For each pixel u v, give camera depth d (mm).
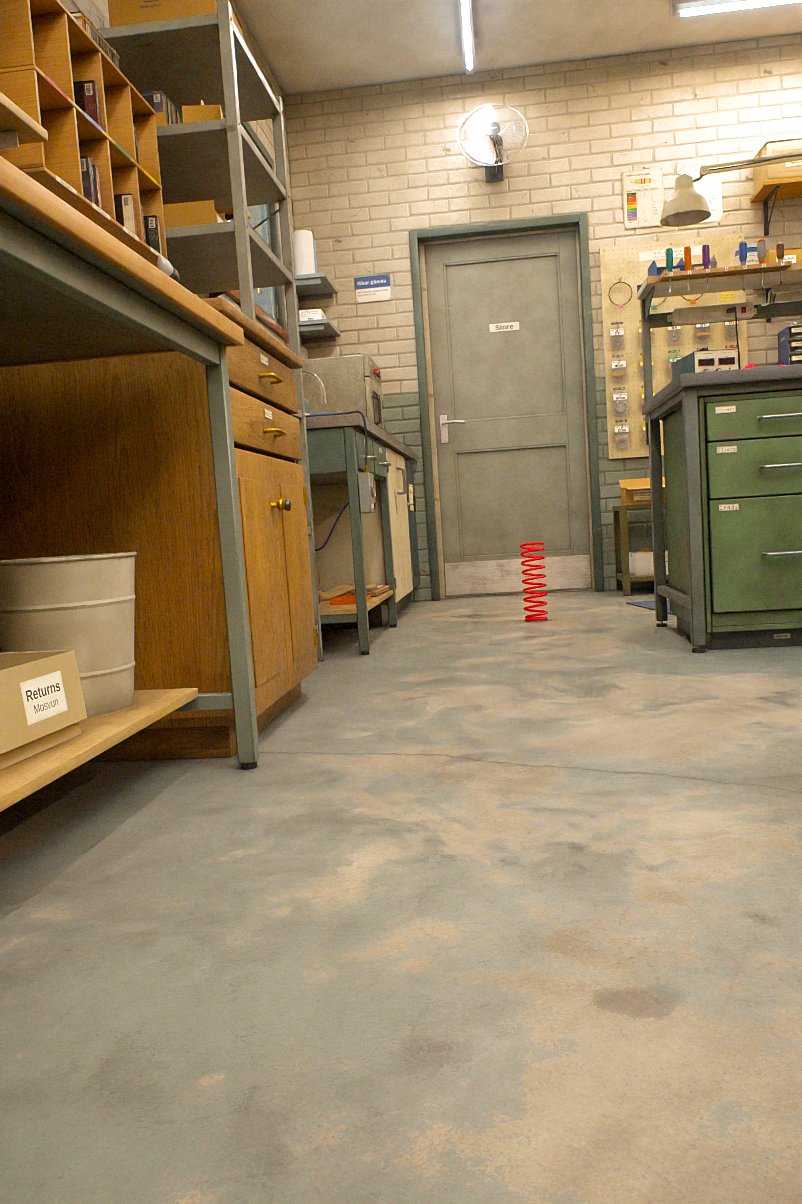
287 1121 703
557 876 1145
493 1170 636
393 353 5157
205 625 1828
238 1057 794
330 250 5139
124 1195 635
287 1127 696
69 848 1370
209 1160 665
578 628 3576
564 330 5122
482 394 5219
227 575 1725
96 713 1532
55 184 1858
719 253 4886
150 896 1165
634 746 1746
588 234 4978
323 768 1733
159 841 1375
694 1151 642
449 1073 751
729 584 2760
